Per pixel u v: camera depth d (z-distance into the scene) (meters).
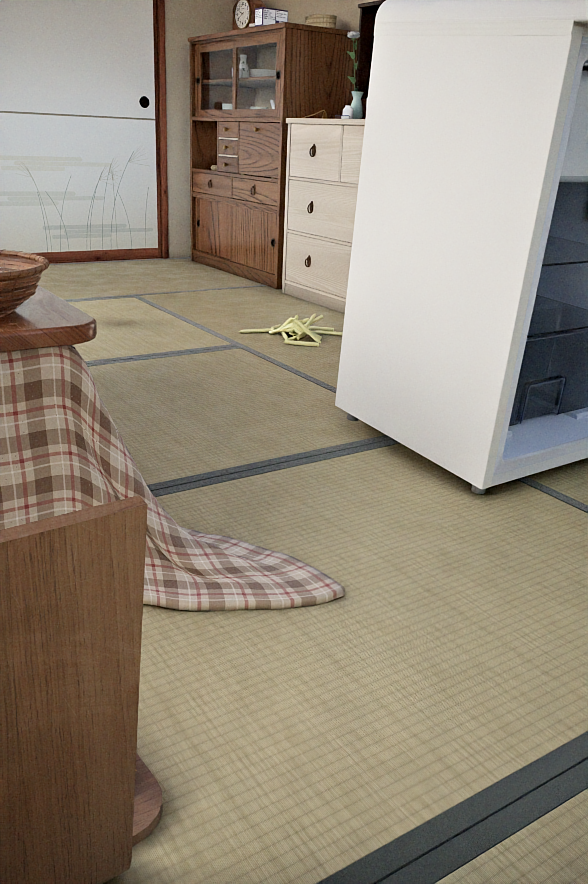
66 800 0.614
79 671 0.560
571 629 1.142
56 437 1.135
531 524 1.453
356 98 3.161
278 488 1.554
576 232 1.821
